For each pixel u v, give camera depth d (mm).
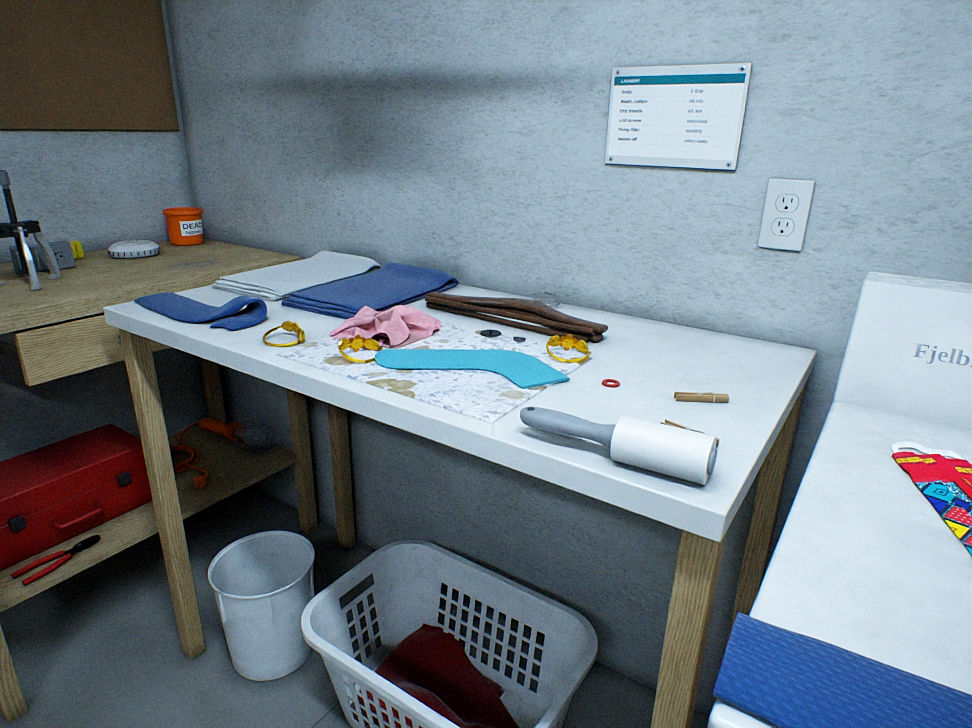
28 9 1523
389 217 1537
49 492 1469
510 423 782
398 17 1361
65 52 1605
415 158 1442
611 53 1127
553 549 1539
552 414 725
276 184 1738
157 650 1566
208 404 2150
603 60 1139
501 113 1285
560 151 1236
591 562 1483
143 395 1293
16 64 1527
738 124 1037
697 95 1060
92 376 1841
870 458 674
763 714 369
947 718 364
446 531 1744
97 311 1320
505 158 1309
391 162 1485
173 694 1446
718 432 770
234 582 1560
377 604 1519
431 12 1311
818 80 964
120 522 1601
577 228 1261
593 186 1217
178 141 1903
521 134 1273
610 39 1122
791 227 1036
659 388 897
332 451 1839
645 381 921
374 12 1392
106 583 1788
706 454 630
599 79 1153
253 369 993
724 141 1056
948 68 874
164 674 1498
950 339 761
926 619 451
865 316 809
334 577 1830
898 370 785
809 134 990
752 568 1189
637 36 1094
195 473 1830
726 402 852
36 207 1633
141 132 1809
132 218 1839
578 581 1522
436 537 1775
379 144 1490
